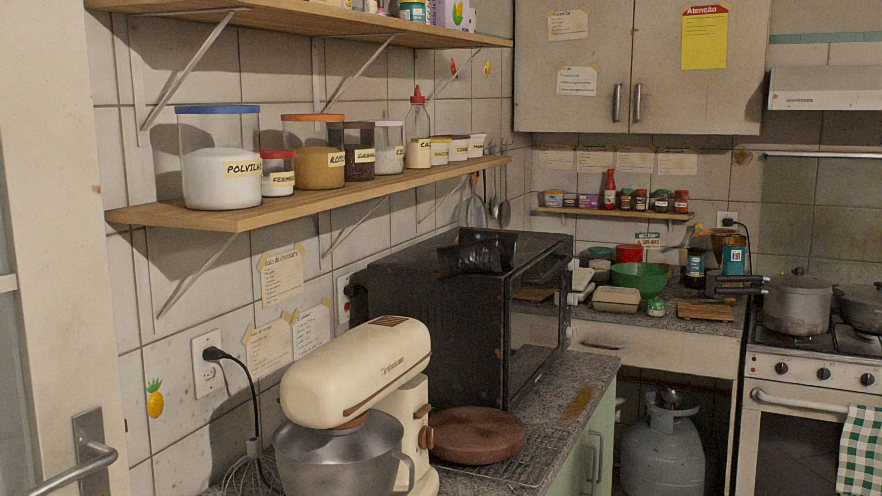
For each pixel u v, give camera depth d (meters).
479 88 2.580
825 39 2.673
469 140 2.074
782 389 2.389
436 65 2.245
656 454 2.739
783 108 2.358
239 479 1.456
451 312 1.668
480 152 2.102
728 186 2.900
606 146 3.059
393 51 1.991
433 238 2.032
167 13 1.147
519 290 1.659
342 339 1.254
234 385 1.491
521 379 1.743
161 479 1.325
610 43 2.688
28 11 0.865
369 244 1.952
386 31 1.533
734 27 2.515
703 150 2.912
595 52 2.716
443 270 1.633
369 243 1.951
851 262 2.731
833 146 2.728
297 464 1.142
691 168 2.941
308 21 1.315
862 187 2.715
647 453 2.758
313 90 1.658
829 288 2.367
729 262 2.649
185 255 1.337
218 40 1.373
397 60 2.016
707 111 2.599
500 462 1.517
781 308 2.394
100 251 0.975
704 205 2.949
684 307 2.620
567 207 3.105
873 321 2.384
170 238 1.300
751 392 2.430
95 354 0.984
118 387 1.019
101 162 1.155
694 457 2.717
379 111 1.946
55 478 0.891
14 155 0.867
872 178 2.697
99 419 0.994
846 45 2.652
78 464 0.919
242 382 1.513
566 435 1.636
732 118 2.571
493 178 2.778
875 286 2.514
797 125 2.763
